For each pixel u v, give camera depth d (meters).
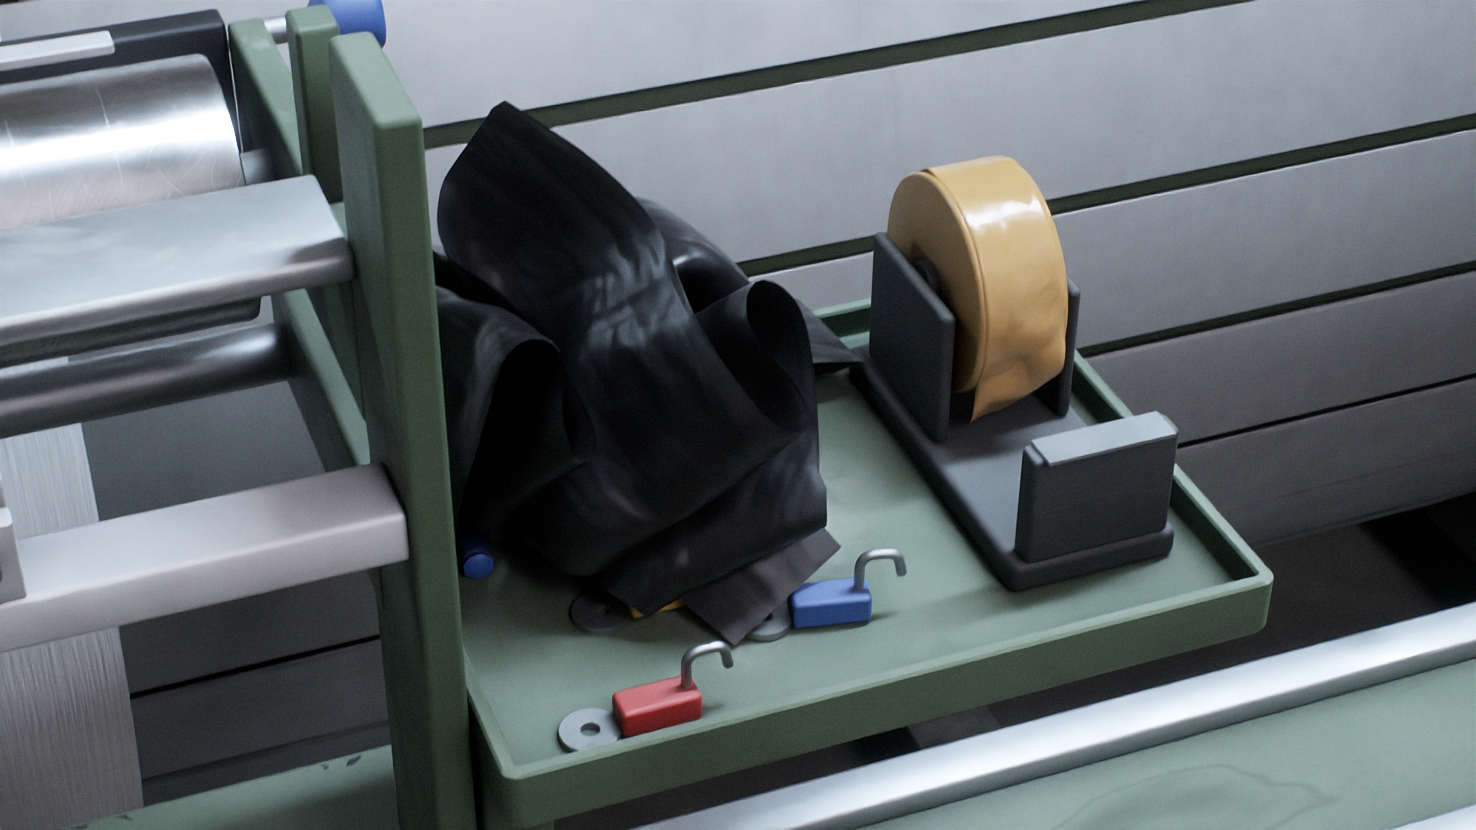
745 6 1.305
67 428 1.243
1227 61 1.411
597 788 0.854
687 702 0.873
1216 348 1.507
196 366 0.974
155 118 0.874
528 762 0.863
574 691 0.893
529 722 0.879
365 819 1.119
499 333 0.866
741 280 0.932
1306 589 2.504
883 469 1.001
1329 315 1.525
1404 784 1.256
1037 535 0.923
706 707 0.886
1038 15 1.361
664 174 1.311
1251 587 0.922
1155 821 1.233
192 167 0.871
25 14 1.189
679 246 0.919
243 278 0.787
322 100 0.833
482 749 0.865
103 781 1.422
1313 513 1.746
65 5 1.194
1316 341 1.538
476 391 0.869
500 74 1.267
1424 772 1.263
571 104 1.290
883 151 1.352
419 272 0.753
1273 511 1.703
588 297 0.916
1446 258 1.533
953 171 0.973
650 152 1.304
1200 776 1.259
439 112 1.259
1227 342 1.507
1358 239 1.498
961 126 1.364
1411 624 1.335
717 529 0.900
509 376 0.897
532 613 0.927
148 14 1.207
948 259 0.967
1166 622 0.915
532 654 0.909
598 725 0.874
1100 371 1.481
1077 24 1.379
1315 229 1.482
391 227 0.741
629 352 0.889
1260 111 1.429
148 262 0.792
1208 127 1.420
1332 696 1.309
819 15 1.319
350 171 0.772
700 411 0.873
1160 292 1.462
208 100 0.881
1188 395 1.528
